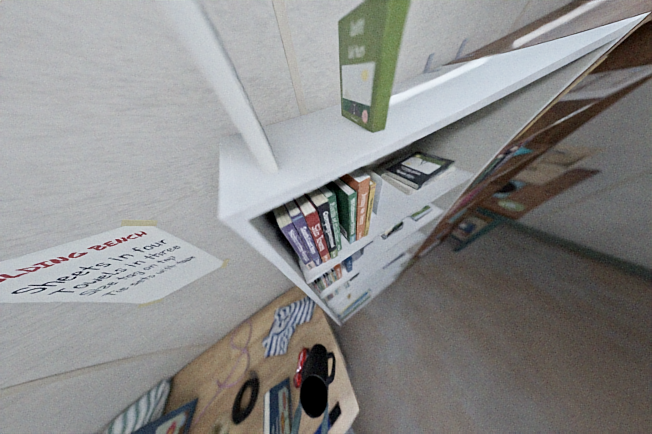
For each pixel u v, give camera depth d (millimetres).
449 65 517
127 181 318
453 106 261
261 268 714
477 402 1154
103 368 585
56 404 586
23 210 300
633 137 1319
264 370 790
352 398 698
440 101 292
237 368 814
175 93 279
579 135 1419
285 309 866
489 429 1105
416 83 440
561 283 1550
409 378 1215
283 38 302
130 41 245
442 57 533
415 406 1149
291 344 831
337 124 298
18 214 301
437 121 232
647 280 1567
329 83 387
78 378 565
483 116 495
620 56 769
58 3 224
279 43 305
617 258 1602
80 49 238
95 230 346
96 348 527
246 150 262
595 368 1256
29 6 221
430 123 229
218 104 308
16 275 346
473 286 1552
